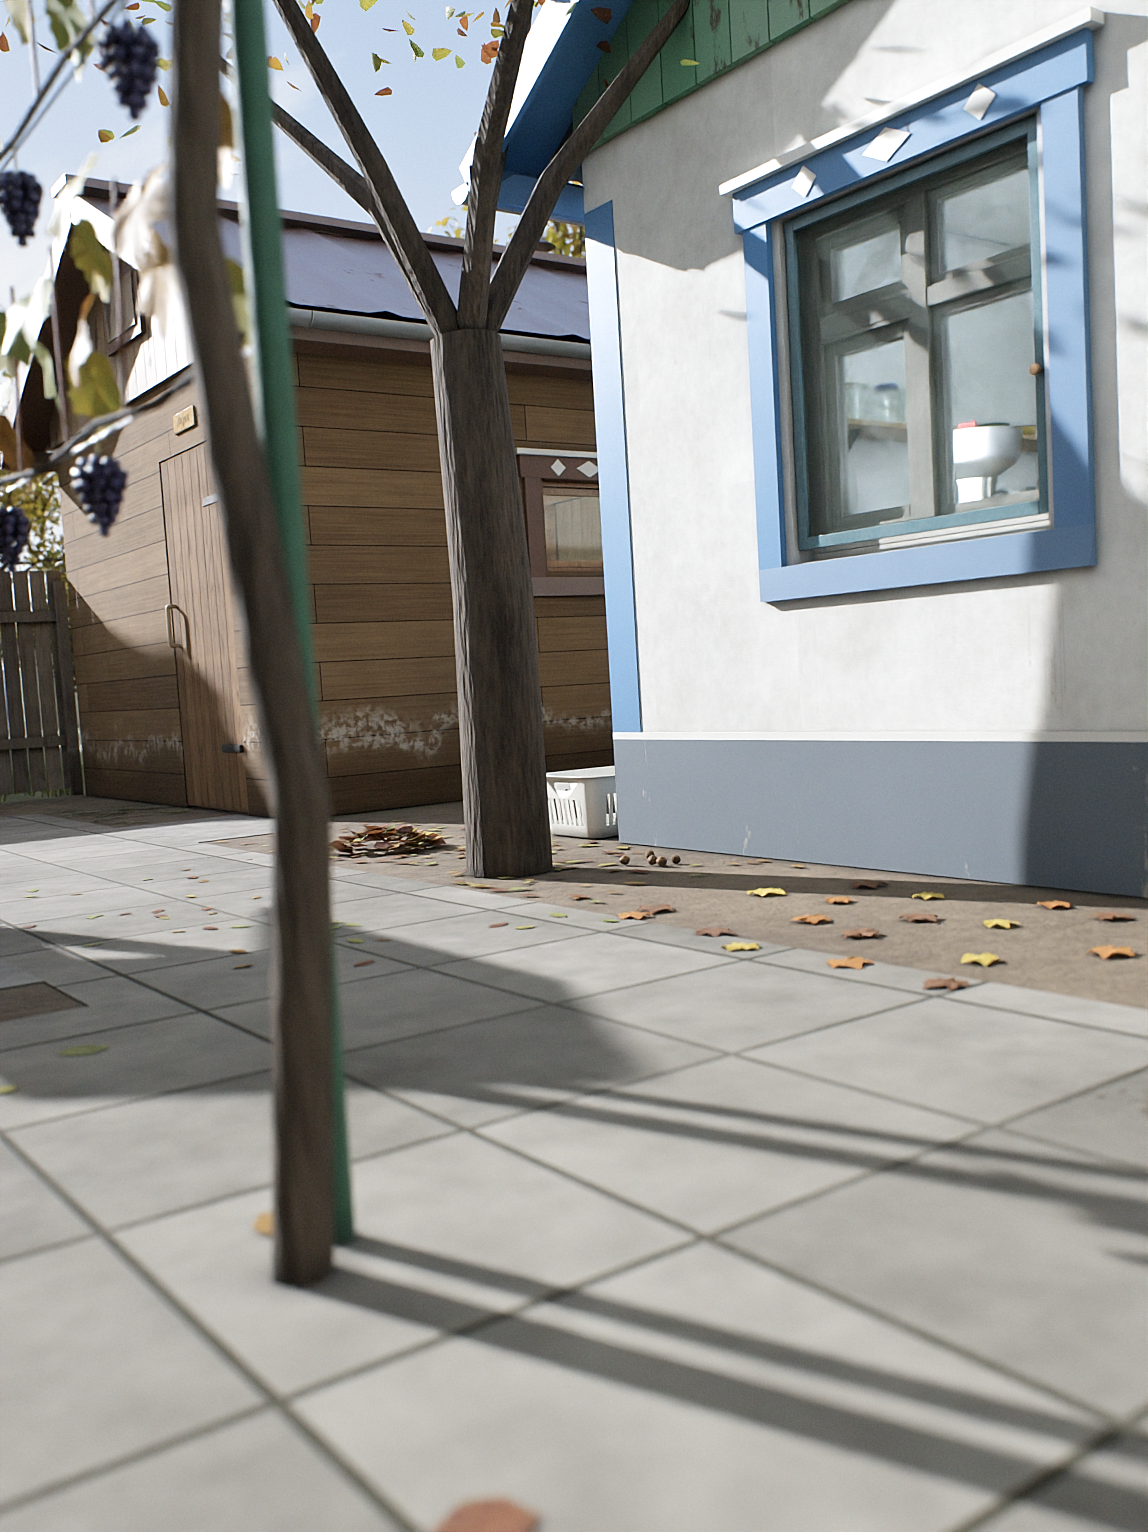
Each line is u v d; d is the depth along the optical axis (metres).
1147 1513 0.969
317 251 7.713
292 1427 1.148
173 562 7.604
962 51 3.512
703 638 4.529
